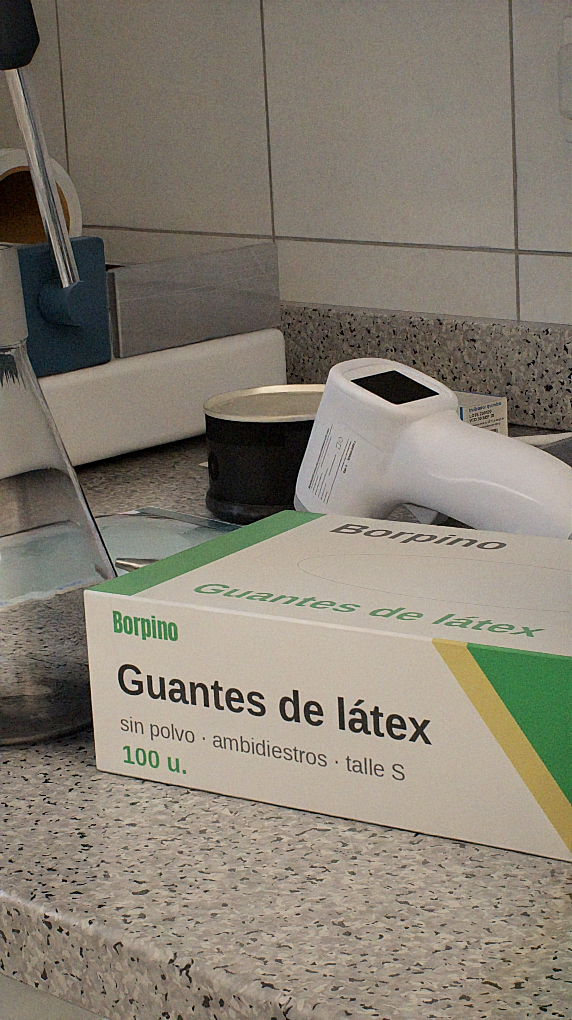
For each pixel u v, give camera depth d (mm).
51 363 1189
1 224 1436
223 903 650
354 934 624
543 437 1245
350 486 1021
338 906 643
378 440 1001
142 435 1244
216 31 1440
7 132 1608
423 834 694
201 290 1271
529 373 1290
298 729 711
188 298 1264
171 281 1253
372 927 628
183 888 662
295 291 1438
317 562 769
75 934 644
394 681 686
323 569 760
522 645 663
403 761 691
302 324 1409
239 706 722
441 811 687
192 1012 613
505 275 1315
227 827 708
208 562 777
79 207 1398
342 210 1395
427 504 1000
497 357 1304
